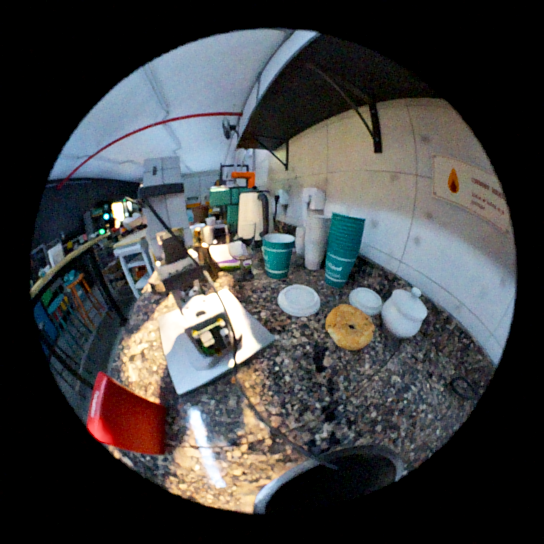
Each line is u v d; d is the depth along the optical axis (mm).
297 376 141
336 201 377
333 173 349
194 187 5967
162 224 118
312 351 174
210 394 110
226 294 268
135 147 1128
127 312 1122
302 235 419
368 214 286
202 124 1434
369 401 92
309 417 91
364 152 222
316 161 397
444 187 82
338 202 371
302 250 446
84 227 1060
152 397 79
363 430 59
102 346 564
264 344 175
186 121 1156
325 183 396
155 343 153
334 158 321
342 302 267
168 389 99
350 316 206
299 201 565
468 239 63
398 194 191
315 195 402
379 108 100
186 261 150
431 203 125
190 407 88
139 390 77
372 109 116
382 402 84
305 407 103
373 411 78
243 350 164
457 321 83
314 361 159
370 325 173
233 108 1138
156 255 121
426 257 164
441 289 133
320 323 221
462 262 83
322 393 117
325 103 174
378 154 191
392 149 151
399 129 101
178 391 96
